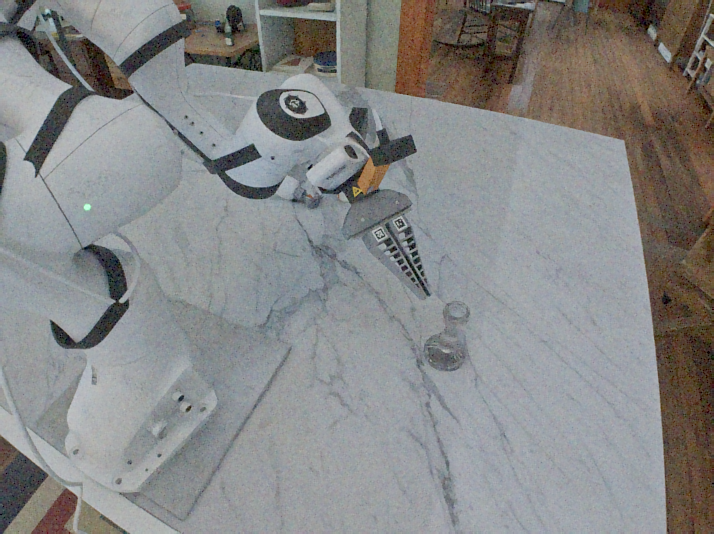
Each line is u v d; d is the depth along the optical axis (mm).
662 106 3182
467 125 1169
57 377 576
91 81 2037
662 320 1570
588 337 638
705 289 1118
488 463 500
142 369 443
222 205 883
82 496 444
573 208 887
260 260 761
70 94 312
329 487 480
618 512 450
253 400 550
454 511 460
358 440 522
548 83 3421
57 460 490
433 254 776
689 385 1355
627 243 804
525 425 535
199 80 1431
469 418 544
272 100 505
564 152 1068
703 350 1461
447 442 520
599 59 4020
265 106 503
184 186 937
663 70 3905
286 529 445
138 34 451
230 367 586
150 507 455
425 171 985
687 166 2471
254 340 621
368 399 564
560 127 1178
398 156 476
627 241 809
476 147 1075
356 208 578
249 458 503
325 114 546
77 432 446
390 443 520
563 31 4794
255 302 688
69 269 333
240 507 461
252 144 524
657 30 4602
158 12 456
